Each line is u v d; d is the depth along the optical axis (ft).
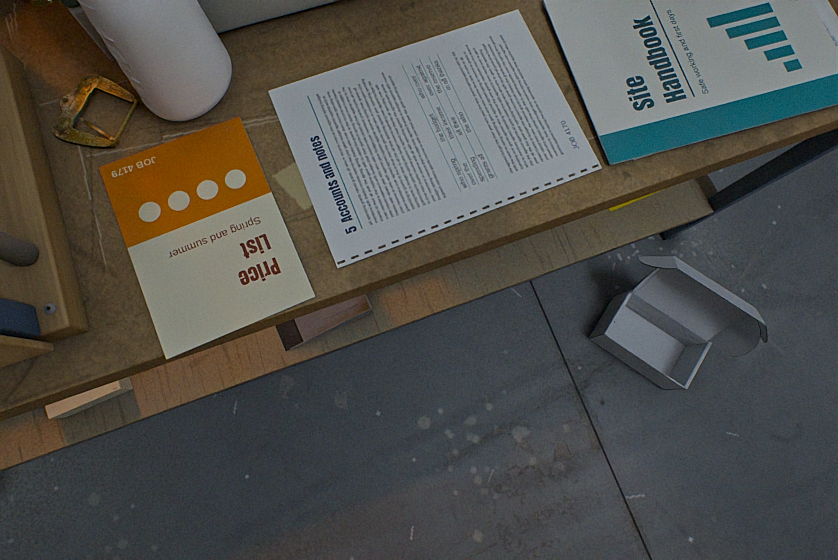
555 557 3.928
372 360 4.214
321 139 1.597
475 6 1.744
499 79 1.676
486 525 3.958
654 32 1.727
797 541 4.038
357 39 1.693
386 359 4.221
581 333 4.346
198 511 3.889
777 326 4.439
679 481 4.100
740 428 4.221
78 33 1.649
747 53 1.723
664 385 4.175
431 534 3.926
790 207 4.708
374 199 1.558
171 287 1.465
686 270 3.627
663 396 4.253
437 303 3.611
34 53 1.625
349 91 1.641
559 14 1.727
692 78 1.692
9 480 3.884
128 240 1.492
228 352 3.467
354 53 1.680
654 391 4.259
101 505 3.870
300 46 1.677
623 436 4.162
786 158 3.157
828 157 4.845
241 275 1.483
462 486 4.017
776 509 4.086
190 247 1.495
